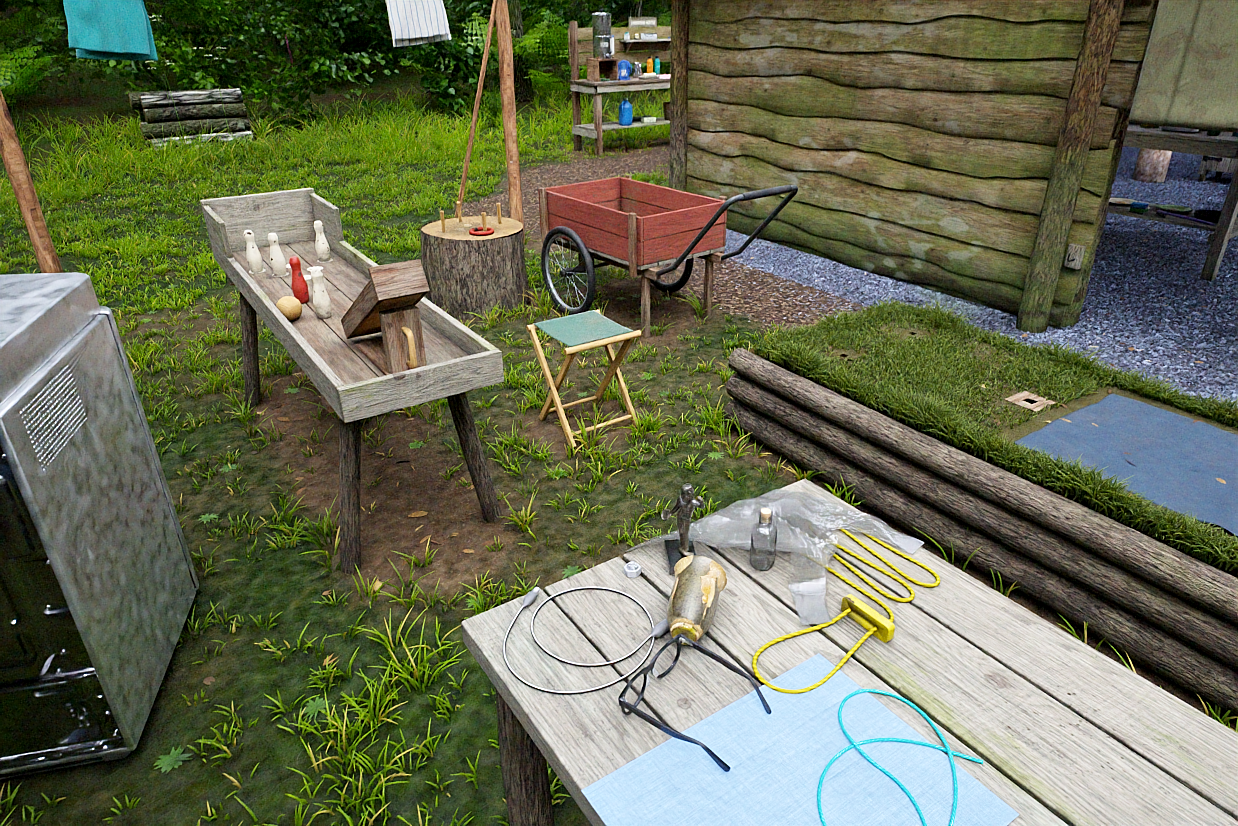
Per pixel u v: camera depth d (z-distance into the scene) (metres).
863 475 2.702
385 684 2.027
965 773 0.916
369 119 11.319
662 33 9.924
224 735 1.890
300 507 2.659
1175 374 3.713
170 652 2.057
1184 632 1.933
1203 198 7.103
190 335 4.234
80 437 1.711
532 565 2.459
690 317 4.441
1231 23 3.236
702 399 3.501
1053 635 1.118
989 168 4.309
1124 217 6.495
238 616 2.259
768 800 0.886
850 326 3.245
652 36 9.737
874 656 1.084
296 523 2.590
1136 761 0.931
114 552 1.808
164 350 4.048
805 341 3.110
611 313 4.509
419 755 1.833
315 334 2.517
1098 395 2.689
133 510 1.932
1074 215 4.004
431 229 4.471
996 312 4.488
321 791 1.751
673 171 6.408
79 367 1.743
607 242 4.101
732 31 5.619
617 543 2.553
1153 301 4.660
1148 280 5.000
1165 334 4.177
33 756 1.753
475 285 4.358
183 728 1.910
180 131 9.568
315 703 1.970
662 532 2.613
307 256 3.324
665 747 0.950
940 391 2.680
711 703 1.012
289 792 1.750
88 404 1.765
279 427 3.283
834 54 4.961
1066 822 0.869
